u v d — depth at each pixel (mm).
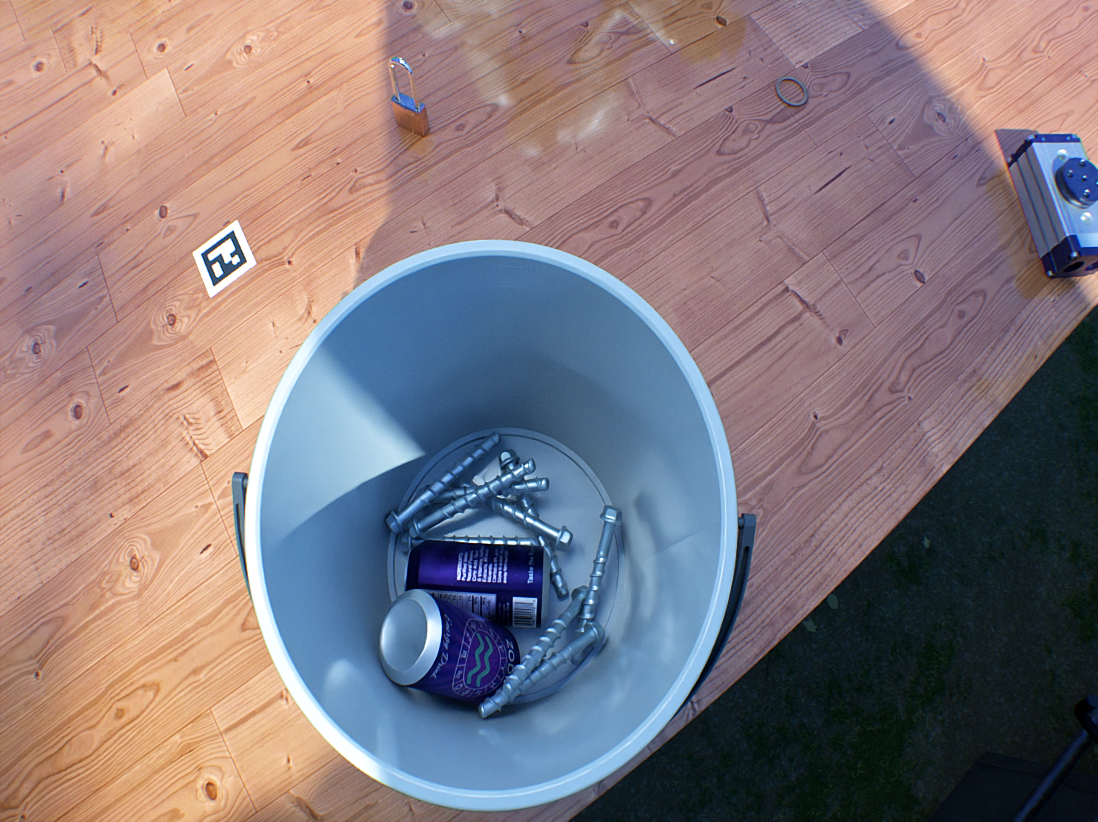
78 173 684
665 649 373
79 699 529
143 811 505
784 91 729
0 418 600
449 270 391
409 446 541
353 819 514
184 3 759
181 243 658
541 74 723
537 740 398
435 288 402
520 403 555
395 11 750
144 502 582
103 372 616
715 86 726
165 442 598
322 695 327
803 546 586
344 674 375
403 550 560
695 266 660
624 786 1308
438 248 383
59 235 661
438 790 304
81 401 607
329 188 677
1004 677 1370
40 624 545
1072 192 636
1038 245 680
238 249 656
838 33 761
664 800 1301
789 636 1396
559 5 756
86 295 640
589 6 756
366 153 690
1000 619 1407
